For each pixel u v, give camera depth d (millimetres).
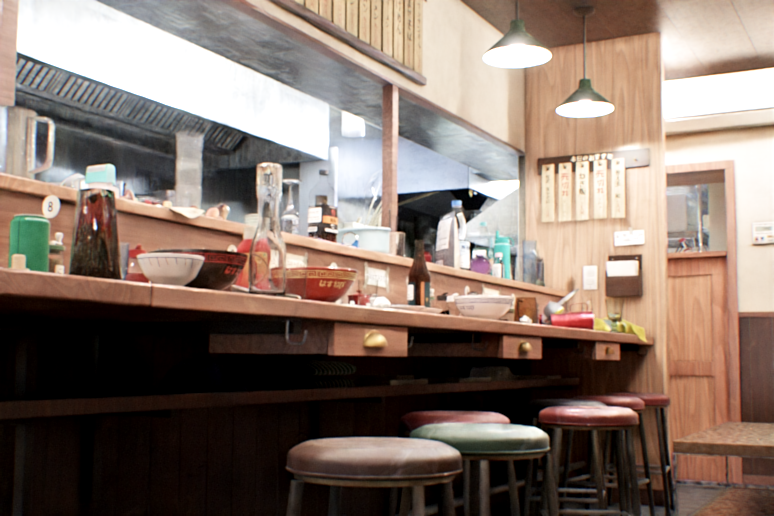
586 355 4011
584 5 4591
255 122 5409
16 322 2028
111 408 2085
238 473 2936
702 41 5090
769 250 5482
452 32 4453
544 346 4005
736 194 5591
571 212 5093
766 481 5386
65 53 4198
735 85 5436
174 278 1797
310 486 3281
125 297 1599
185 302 1731
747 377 5481
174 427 2691
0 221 1922
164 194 5753
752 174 5559
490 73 4846
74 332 2382
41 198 2015
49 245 1921
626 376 4887
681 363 5689
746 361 5491
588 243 5036
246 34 3368
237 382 2948
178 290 1716
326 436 3381
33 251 1706
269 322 2171
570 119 5138
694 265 5700
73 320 2302
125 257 2224
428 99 4203
